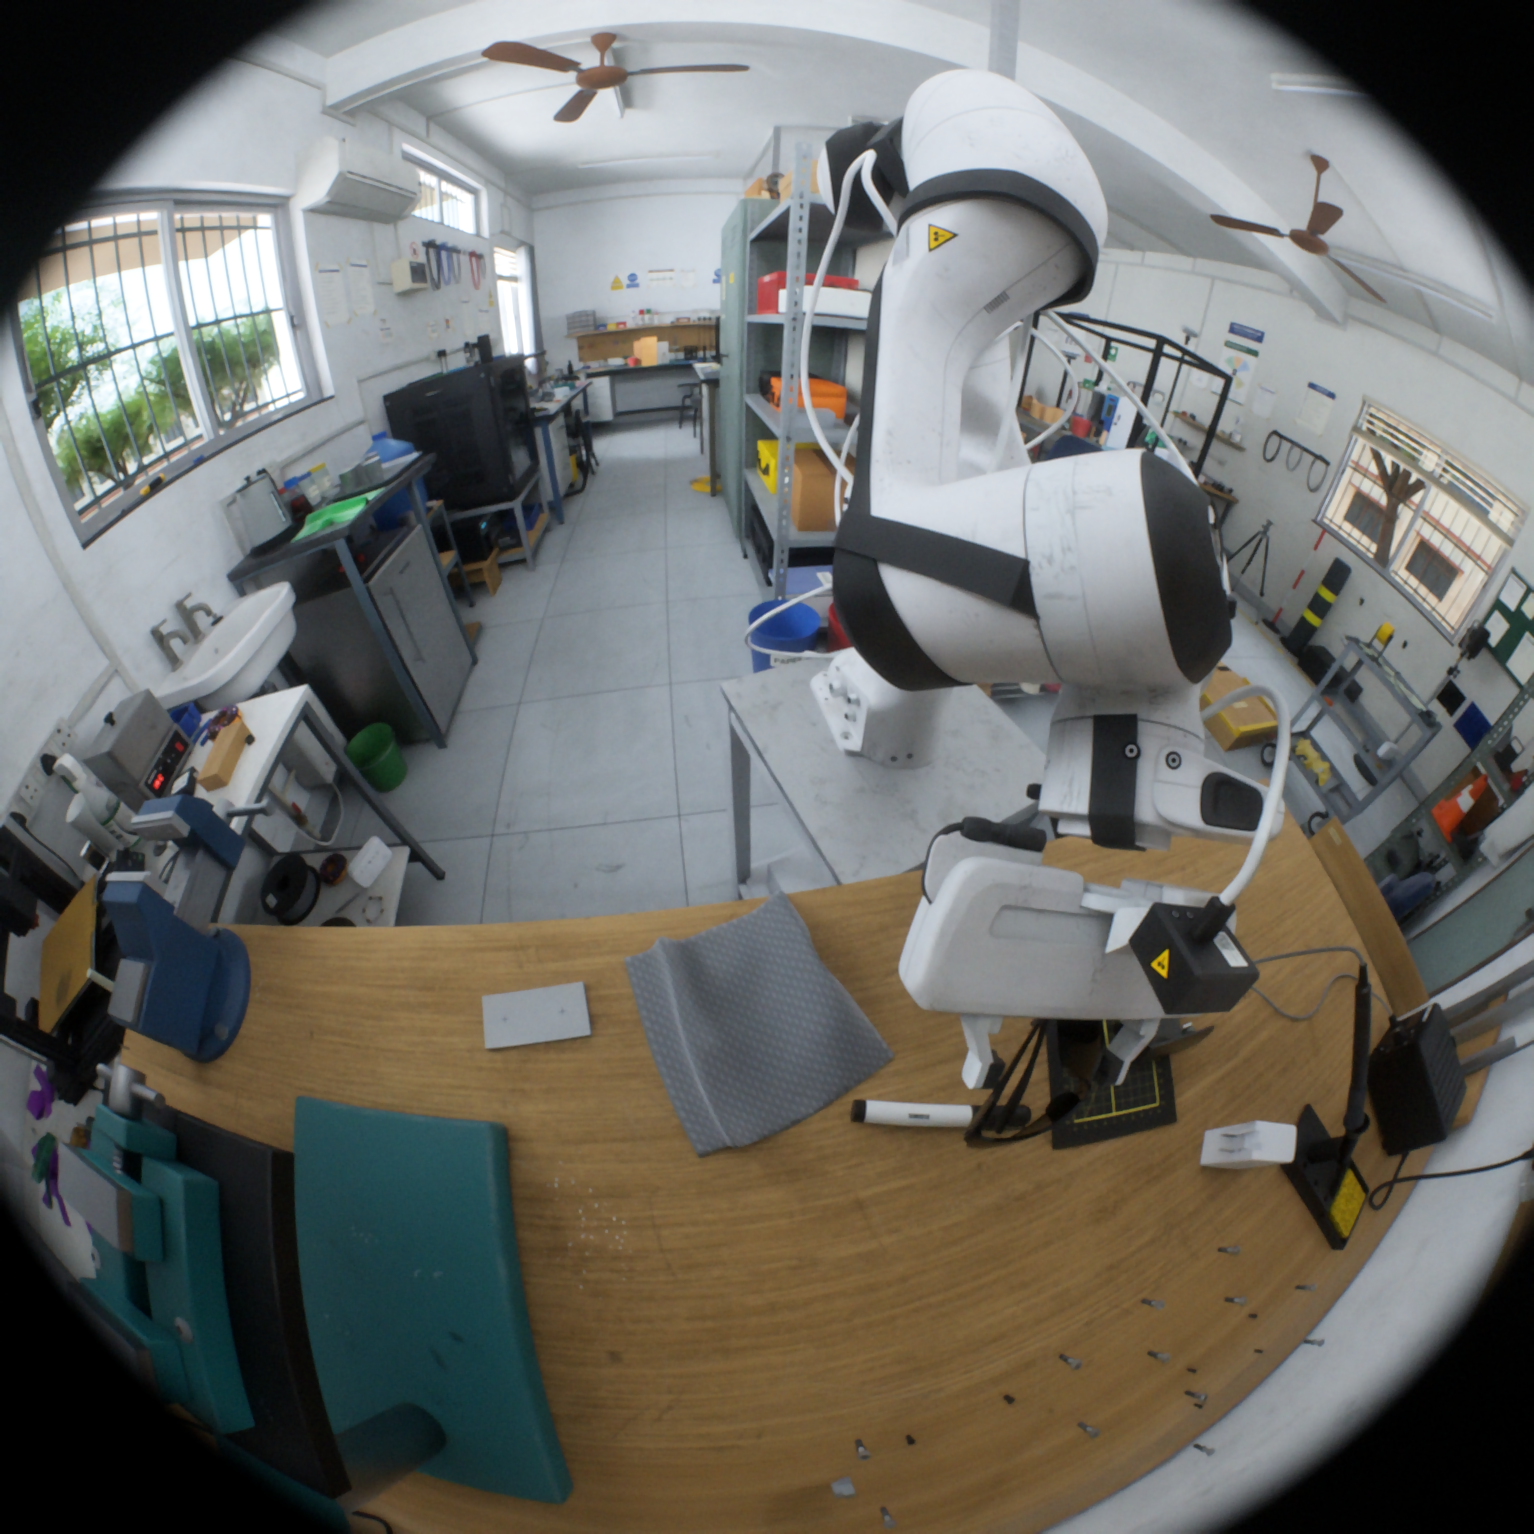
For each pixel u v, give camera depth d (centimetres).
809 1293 20.8
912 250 15.9
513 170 189.2
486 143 130.7
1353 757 184.4
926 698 58.2
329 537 92.4
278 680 115.2
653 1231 23.4
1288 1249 14.4
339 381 119.4
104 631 43.0
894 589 19.7
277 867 94.5
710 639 204.5
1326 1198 15.2
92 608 38.1
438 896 123.4
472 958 35.4
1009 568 15.6
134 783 42.6
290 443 102.3
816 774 64.5
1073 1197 24.0
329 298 92.3
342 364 117.4
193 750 59.6
